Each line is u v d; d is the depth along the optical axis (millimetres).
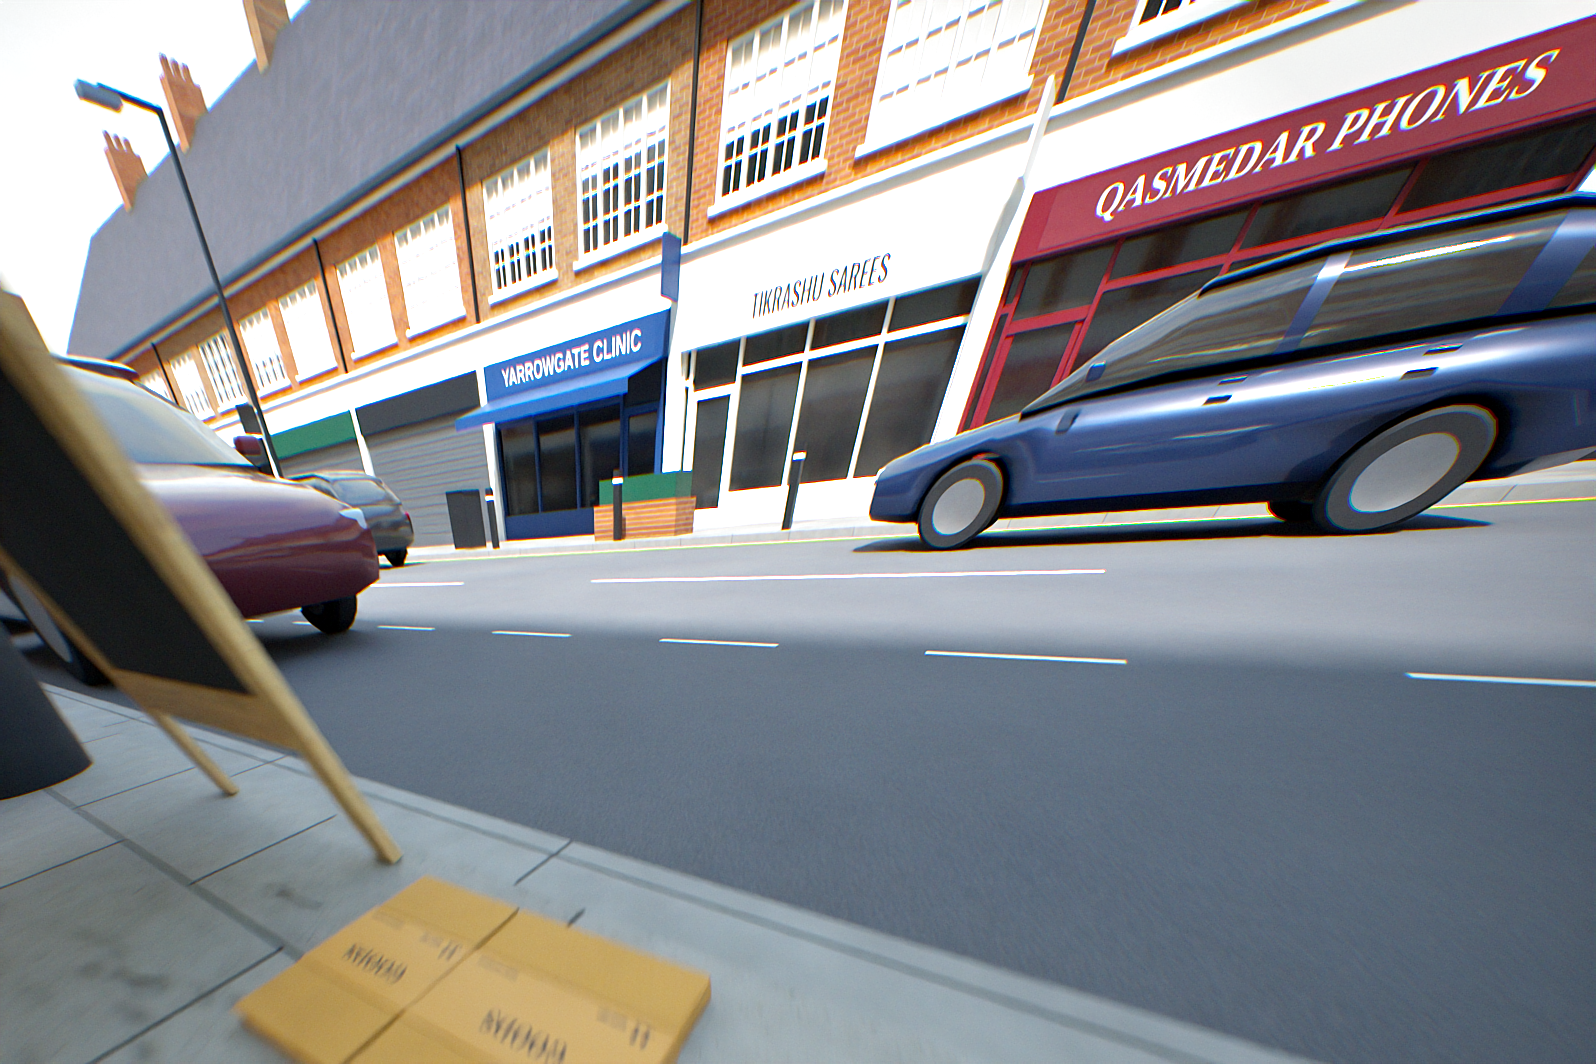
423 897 655
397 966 554
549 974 527
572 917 649
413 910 635
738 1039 482
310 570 2668
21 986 626
